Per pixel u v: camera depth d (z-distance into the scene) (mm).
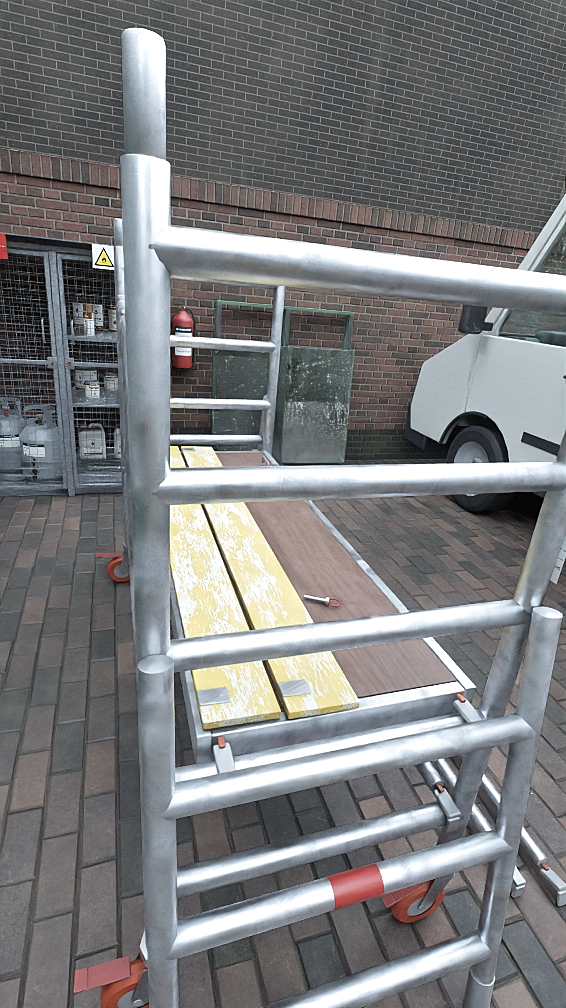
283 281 594
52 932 1239
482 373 3782
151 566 679
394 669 1133
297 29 4711
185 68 4579
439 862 982
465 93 5360
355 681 1086
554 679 2281
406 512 3937
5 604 2420
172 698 720
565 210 3120
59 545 2994
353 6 4770
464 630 921
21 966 1174
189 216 3838
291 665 1083
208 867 1006
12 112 4347
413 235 4396
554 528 890
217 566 1440
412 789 1699
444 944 1096
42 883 1336
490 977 1118
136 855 1422
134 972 1062
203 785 780
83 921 1266
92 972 1043
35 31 4191
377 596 1407
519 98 5543
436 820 1154
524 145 5761
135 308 554
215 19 4506
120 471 3819
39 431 3526
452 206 5791
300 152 5118
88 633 2279
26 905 1286
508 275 672
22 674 2013
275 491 690
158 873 774
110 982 1031
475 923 1340
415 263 629
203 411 4458
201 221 3874
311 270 590
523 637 979
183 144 4800
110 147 4644
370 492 740
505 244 4661
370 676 1105
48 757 1685
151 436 610
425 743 896
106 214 3673
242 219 3950
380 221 4250
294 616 1251
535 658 933
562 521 883
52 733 1772
